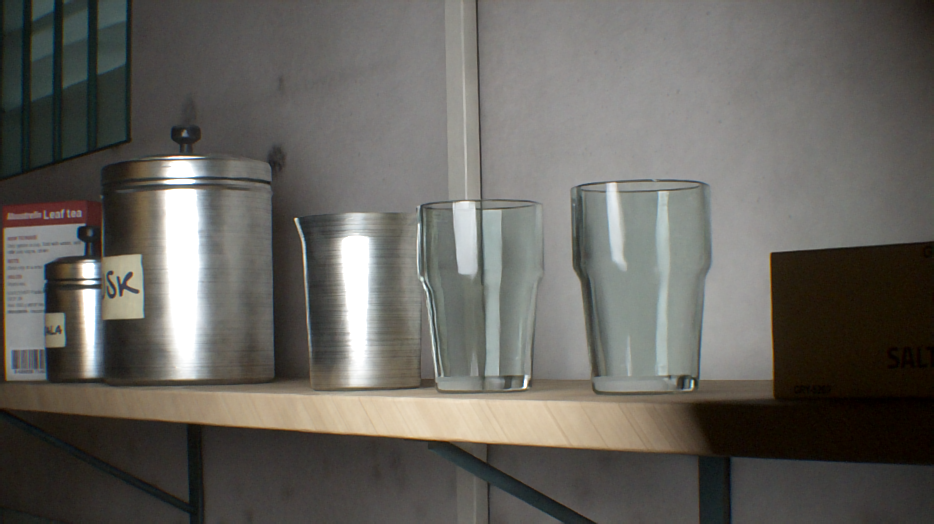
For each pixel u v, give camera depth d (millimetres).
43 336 1225
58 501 1647
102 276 1041
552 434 628
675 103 896
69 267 1136
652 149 912
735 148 858
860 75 786
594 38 953
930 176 751
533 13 1000
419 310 846
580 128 964
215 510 1350
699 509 871
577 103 966
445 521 1076
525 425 641
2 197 1787
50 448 1663
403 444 1117
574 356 968
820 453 515
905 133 763
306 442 1225
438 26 1084
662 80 905
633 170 925
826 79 805
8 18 2263
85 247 1167
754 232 847
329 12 1200
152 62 1456
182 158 1008
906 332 538
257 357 1031
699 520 871
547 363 989
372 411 733
